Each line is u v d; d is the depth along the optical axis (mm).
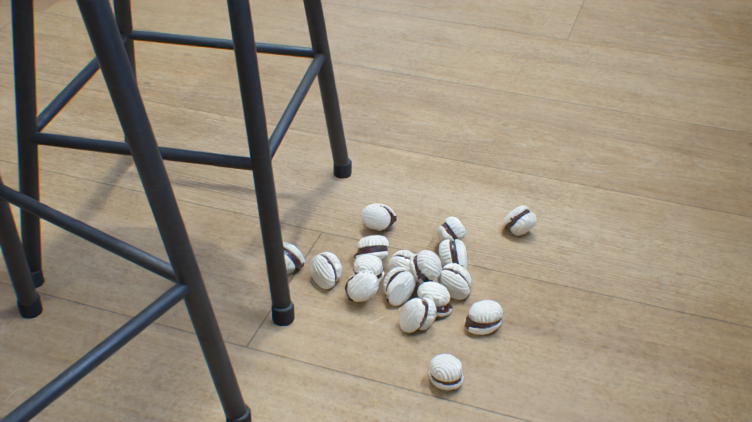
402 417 985
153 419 979
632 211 1286
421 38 1713
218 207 1284
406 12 1804
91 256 1195
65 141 1041
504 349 1068
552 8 1826
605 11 1817
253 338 1078
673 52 1678
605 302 1134
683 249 1219
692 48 1691
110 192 1310
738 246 1226
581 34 1733
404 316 1081
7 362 1043
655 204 1300
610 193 1320
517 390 1017
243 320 1102
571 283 1162
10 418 716
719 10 1826
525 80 1587
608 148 1416
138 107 740
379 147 1412
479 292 1147
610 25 1766
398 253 1156
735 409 998
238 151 1399
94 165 1364
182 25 1747
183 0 1838
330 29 1740
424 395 1010
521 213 1218
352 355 1058
